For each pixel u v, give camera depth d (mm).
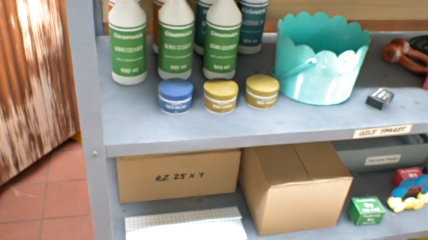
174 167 1045
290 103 865
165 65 876
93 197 775
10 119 1581
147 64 944
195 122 788
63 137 1878
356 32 908
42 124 1737
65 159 1919
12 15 1433
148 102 827
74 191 1770
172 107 790
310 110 851
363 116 849
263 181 971
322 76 819
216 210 1079
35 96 1651
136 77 865
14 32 1464
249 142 781
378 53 1086
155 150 746
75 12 574
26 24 1496
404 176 1180
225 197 1125
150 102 828
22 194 1732
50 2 1556
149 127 765
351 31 919
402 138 1382
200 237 1012
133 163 1010
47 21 1575
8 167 1653
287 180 951
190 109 820
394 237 1074
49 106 1737
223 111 810
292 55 825
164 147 746
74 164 1898
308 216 1023
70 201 1725
